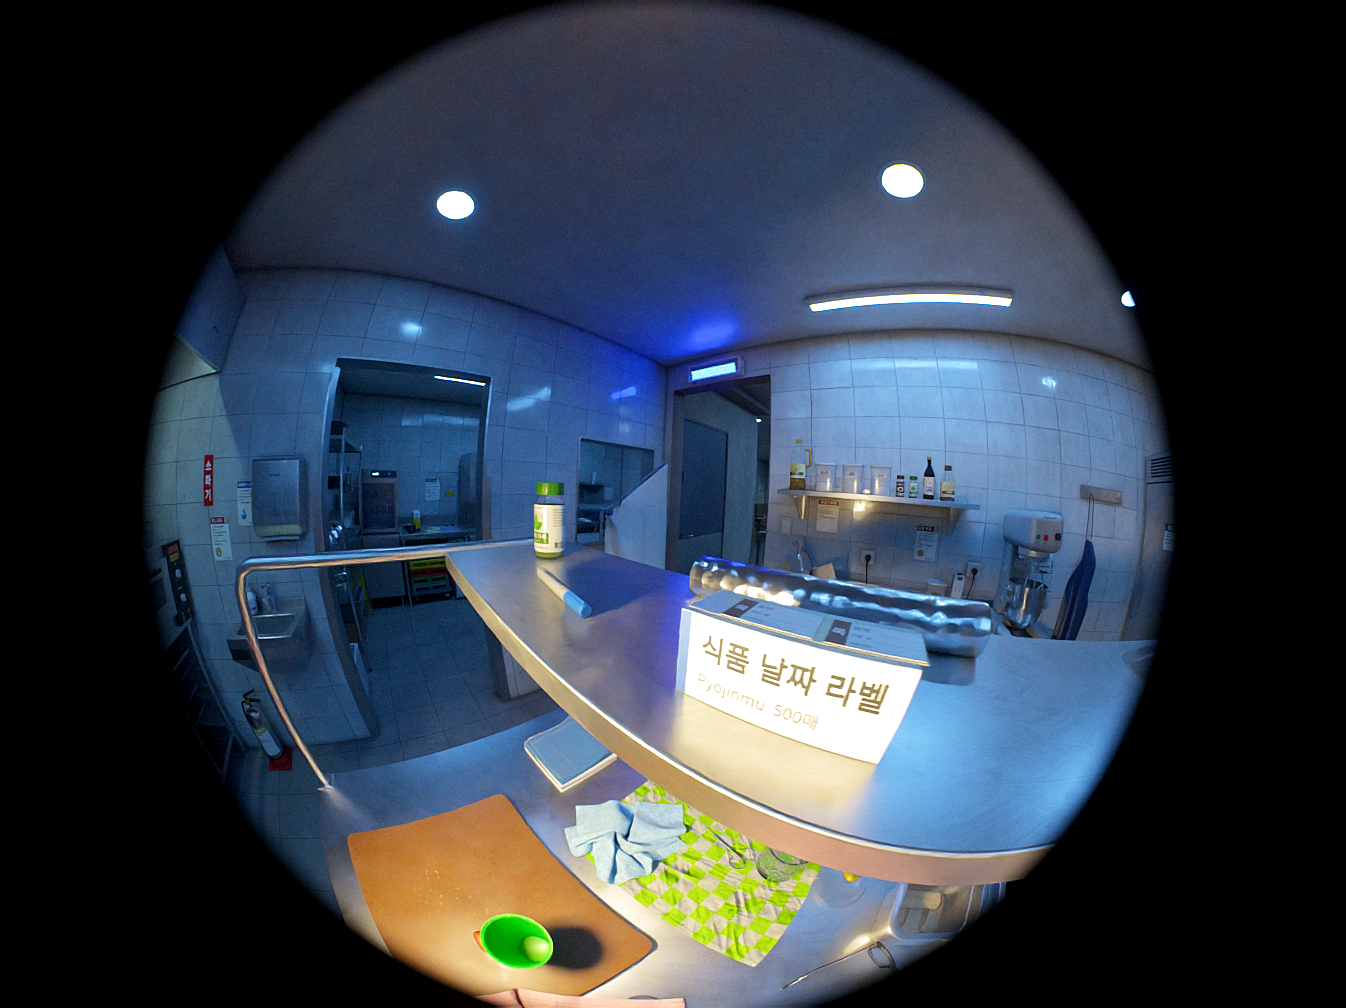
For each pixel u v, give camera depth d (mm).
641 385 2378
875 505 1548
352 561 310
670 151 514
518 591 308
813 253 932
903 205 465
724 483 3577
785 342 1861
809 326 1591
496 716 1459
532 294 1386
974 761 55
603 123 384
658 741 120
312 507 785
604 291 1423
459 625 2537
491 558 432
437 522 3430
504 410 1556
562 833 307
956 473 1185
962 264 567
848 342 1561
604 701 149
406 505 3087
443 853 178
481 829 260
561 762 463
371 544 2323
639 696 156
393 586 2523
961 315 894
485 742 489
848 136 286
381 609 2403
